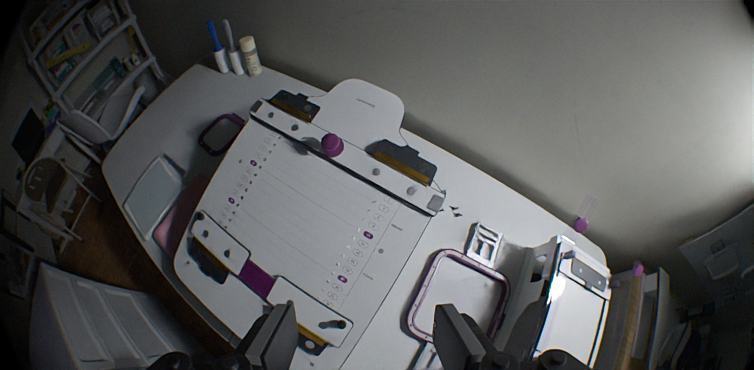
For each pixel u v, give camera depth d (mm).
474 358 61
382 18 492
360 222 409
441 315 89
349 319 372
